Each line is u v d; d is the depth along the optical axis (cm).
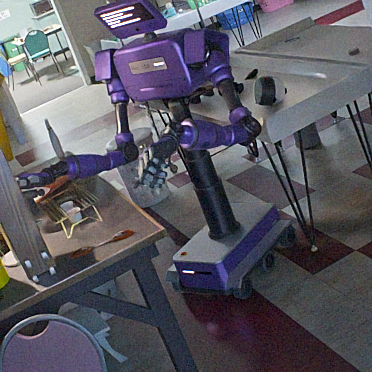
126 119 420.6
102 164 400.7
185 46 377.6
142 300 459.1
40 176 374.7
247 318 400.2
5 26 1513.6
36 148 888.6
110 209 360.2
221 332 396.6
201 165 421.4
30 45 1250.5
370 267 402.5
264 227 443.2
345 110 638.7
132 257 321.1
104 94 1025.5
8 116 420.0
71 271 310.7
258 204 460.1
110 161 405.8
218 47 379.1
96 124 890.9
